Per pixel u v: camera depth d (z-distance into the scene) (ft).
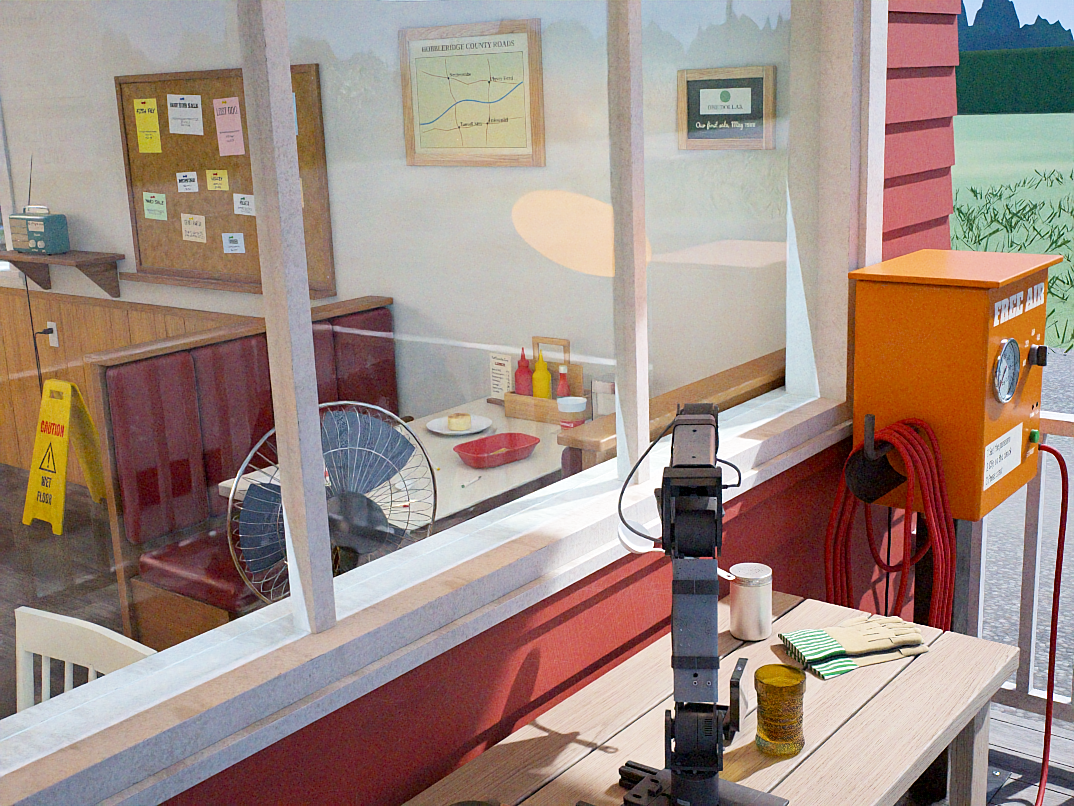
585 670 7.414
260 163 5.479
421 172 14.033
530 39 12.647
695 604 5.701
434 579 6.558
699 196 11.920
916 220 10.362
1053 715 10.861
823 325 9.788
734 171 11.636
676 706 5.601
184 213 16.732
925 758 6.401
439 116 13.636
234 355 12.950
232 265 16.346
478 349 14.071
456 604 6.437
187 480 12.679
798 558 9.431
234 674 5.570
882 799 6.001
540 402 12.703
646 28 11.886
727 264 11.890
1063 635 13.239
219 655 5.767
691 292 12.200
